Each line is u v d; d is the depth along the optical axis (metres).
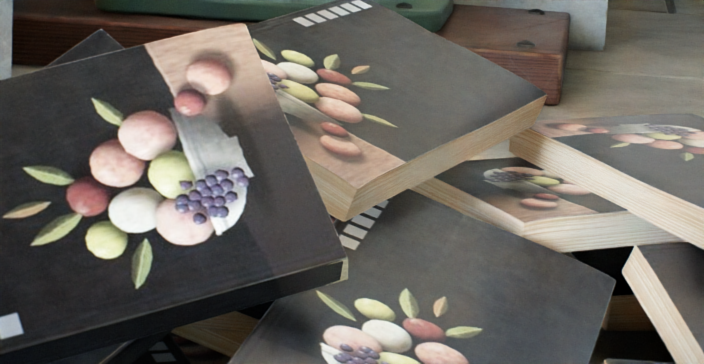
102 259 0.563
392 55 0.771
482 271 0.650
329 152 0.659
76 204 0.574
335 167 0.651
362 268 0.620
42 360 0.552
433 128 0.714
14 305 0.549
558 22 1.513
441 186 0.784
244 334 0.653
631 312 0.744
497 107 0.760
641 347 0.771
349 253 0.627
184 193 0.582
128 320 0.553
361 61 0.752
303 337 0.564
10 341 0.542
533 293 0.649
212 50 0.620
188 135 0.596
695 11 1.990
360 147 0.672
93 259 0.563
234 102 0.607
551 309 0.643
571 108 1.339
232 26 0.628
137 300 0.556
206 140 0.596
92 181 0.580
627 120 0.859
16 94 0.598
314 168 0.650
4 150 0.583
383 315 0.595
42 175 0.579
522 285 0.651
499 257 0.665
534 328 0.625
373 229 0.650
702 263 0.703
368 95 0.721
